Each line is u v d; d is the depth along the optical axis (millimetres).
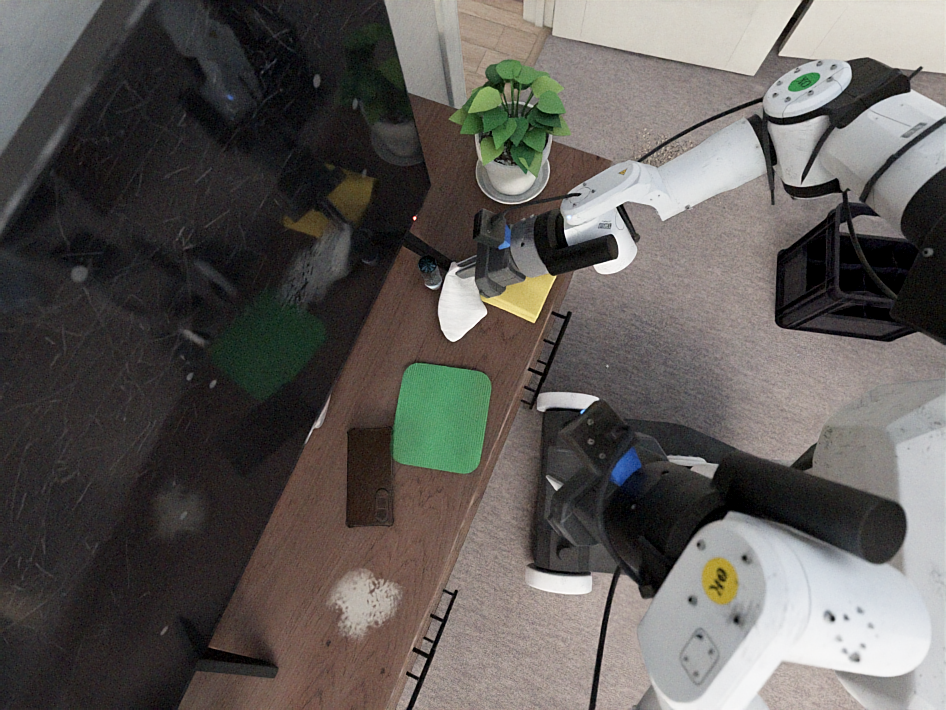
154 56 326
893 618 262
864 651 257
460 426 862
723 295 1767
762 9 1683
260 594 825
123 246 357
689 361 1725
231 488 634
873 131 466
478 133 850
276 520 849
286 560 834
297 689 791
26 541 376
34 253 302
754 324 1739
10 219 284
